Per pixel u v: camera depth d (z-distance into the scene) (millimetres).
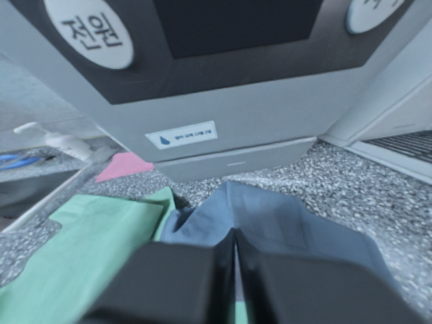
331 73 78
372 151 189
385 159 178
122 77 62
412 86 134
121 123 86
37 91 255
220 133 110
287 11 51
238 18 51
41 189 375
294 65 70
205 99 80
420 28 65
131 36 51
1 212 423
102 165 308
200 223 119
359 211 133
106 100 71
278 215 135
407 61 133
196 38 54
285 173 198
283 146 146
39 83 244
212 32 53
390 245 106
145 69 61
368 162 195
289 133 125
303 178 184
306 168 202
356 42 65
